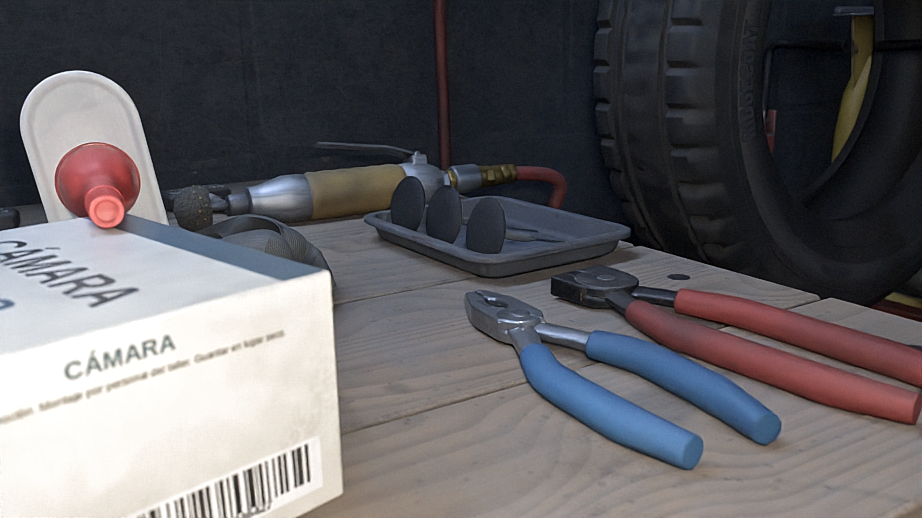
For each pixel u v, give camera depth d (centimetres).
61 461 19.8
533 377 33.2
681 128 70.8
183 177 84.8
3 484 18.9
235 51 84.9
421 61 96.3
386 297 47.0
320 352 24.9
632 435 28.4
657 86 71.7
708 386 31.2
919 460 28.1
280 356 23.9
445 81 92.0
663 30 70.7
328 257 55.7
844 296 85.4
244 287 23.2
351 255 56.1
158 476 21.8
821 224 83.6
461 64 99.2
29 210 73.4
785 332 38.1
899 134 105.7
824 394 31.7
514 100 104.4
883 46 87.5
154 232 30.1
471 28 98.9
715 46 68.4
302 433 25.0
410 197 58.4
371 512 25.6
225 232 46.3
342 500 26.3
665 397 33.3
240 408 23.3
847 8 124.1
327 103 91.3
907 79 105.3
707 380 31.4
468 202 64.8
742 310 40.0
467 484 27.1
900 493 26.1
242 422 23.4
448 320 43.0
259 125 87.9
